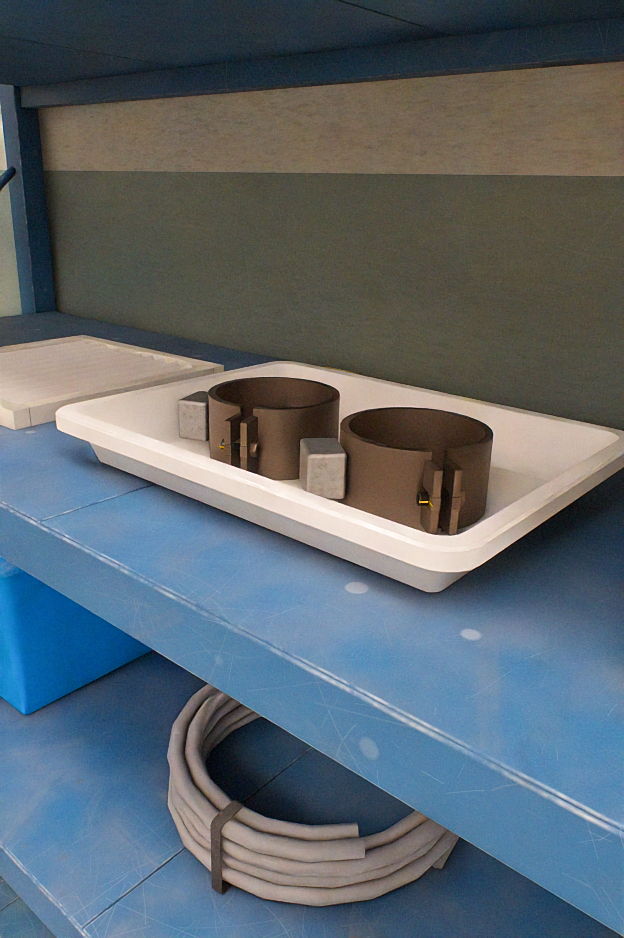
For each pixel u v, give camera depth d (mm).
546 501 480
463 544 415
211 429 645
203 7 689
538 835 321
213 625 437
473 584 477
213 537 531
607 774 323
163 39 846
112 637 1018
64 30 811
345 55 873
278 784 857
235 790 847
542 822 318
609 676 389
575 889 315
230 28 777
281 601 451
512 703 366
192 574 480
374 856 688
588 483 530
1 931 1123
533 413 669
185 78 1044
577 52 712
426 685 378
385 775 374
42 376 887
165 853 764
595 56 703
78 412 644
